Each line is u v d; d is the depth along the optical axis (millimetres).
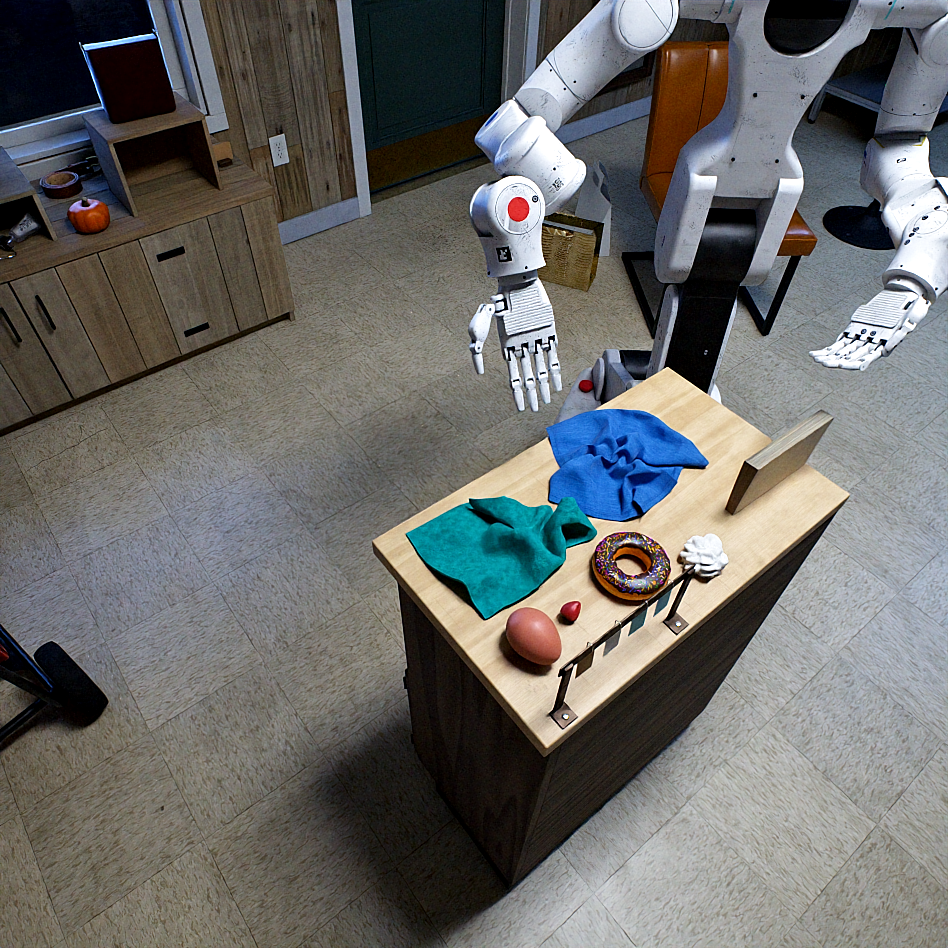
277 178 2911
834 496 1064
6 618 1897
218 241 2339
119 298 2245
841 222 3301
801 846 1573
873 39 4181
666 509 1041
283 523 2124
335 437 2360
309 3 2567
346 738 1709
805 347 2725
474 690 975
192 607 1932
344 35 2705
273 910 1471
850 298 2943
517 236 878
